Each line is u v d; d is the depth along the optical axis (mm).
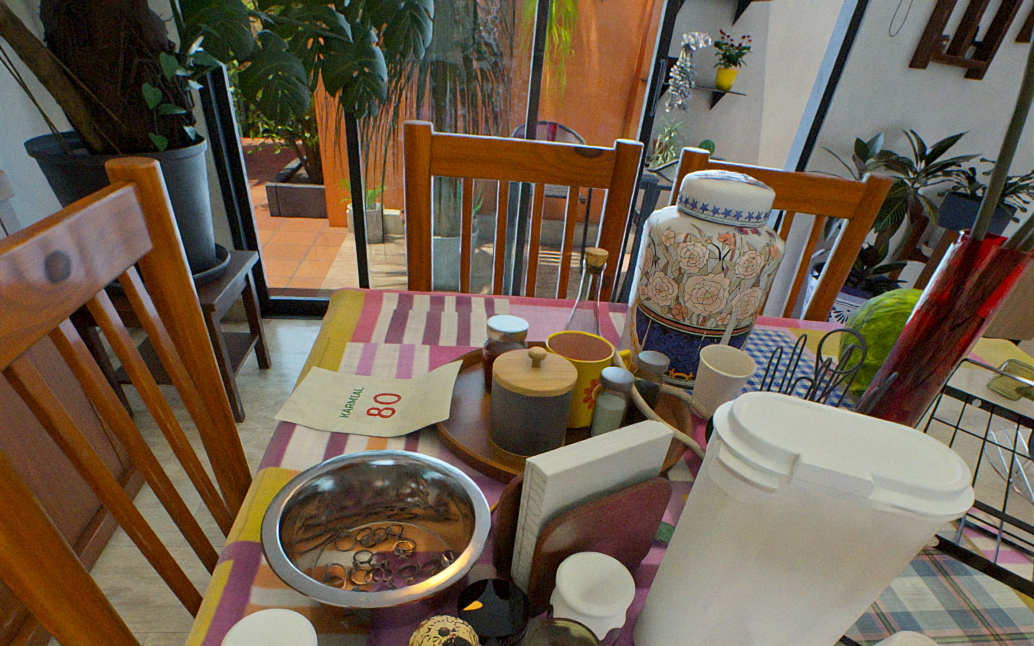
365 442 668
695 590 388
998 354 1115
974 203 2172
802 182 1099
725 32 3138
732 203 681
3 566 430
